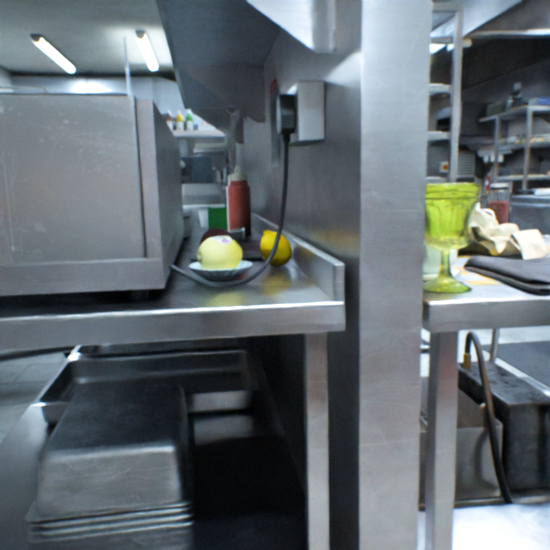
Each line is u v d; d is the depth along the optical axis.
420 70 0.621
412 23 0.612
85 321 0.658
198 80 1.535
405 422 0.695
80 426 0.948
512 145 4.331
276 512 0.908
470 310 0.682
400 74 0.619
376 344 0.672
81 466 0.860
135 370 1.551
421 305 0.670
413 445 0.702
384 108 0.624
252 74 1.550
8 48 6.265
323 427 0.735
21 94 0.661
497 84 5.633
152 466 0.875
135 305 0.698
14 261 0.677
